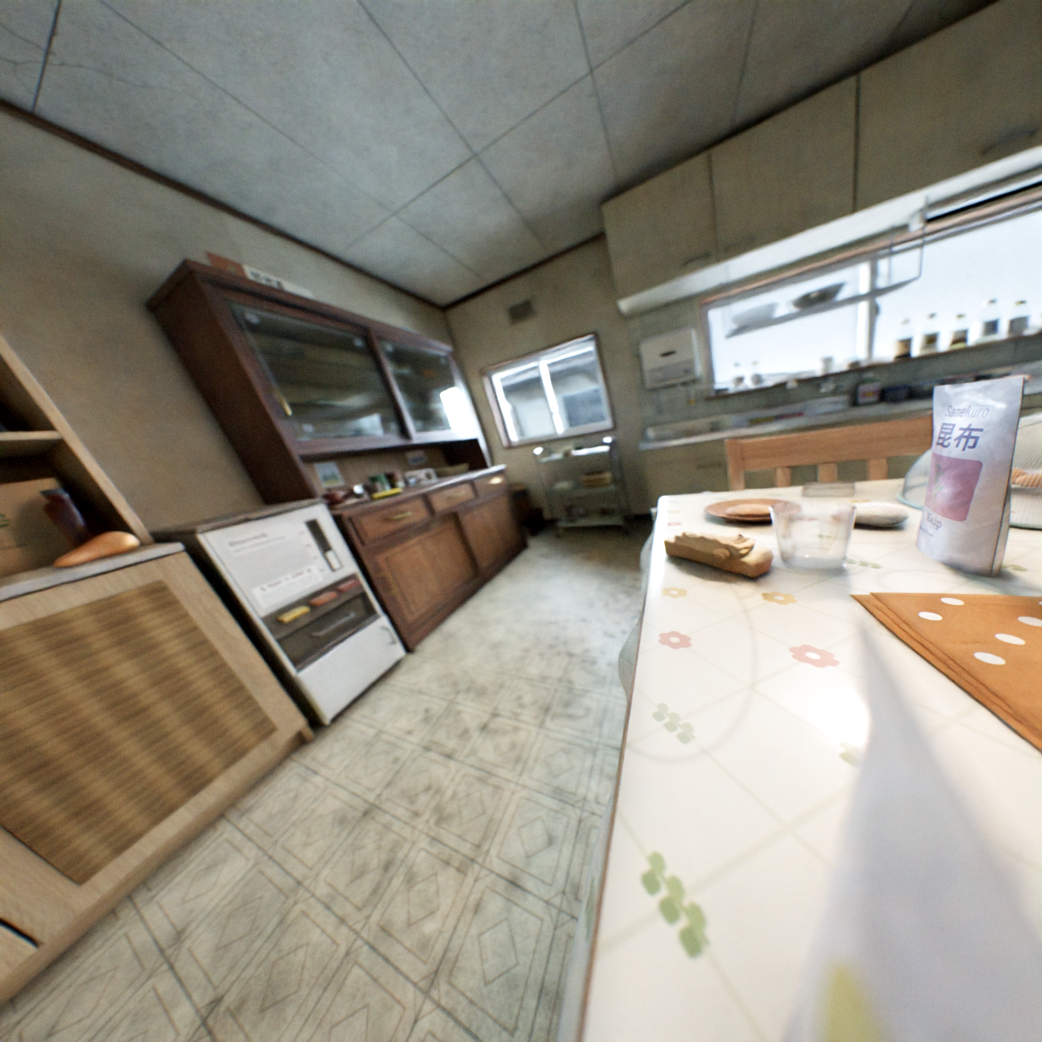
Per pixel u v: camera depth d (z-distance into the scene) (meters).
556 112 1.116
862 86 1.120
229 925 0.558
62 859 0.547
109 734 0.605
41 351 0.838
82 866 0.563
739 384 1.879
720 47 1.007
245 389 0.996
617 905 0.133
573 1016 0.137
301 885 0.596
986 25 0.990
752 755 0.180
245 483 1.193
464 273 2.005
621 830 0.157
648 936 0.123
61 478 0.831
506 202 1.485
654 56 0.999
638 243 1.538
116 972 0.526
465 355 2.499
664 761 0.185
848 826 0.056
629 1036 0.104
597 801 0.644
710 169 1.348
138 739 0.635
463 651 1.215
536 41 0.907
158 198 1.079
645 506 2.412
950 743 0.168
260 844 0.678
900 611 0.260
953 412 0.304
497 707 0.923
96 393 0.909
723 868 0.138
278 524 0.893
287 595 0.890
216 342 0.959
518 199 1.480
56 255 0.878
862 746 0.059
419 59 0.900
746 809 0.156
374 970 0.479
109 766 0.601
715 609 0.316
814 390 1.752
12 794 0.516
